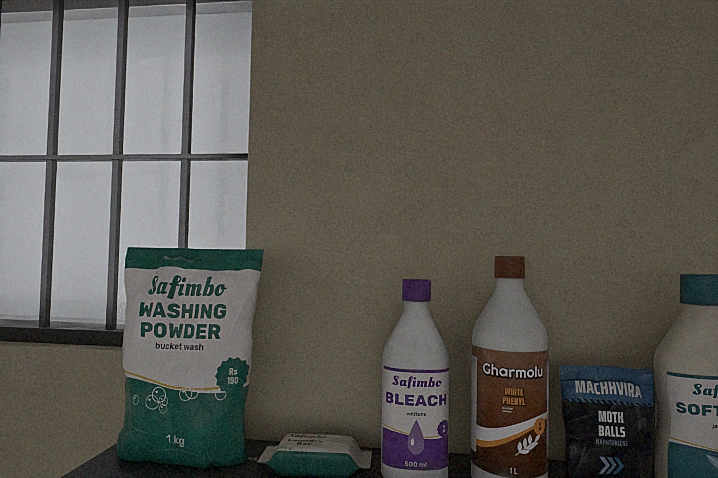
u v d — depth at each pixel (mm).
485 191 670
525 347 533
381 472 576
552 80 666
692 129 640
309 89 708
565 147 660
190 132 771
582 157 656
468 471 600
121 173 786
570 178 657
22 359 747
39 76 891
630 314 640
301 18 714
